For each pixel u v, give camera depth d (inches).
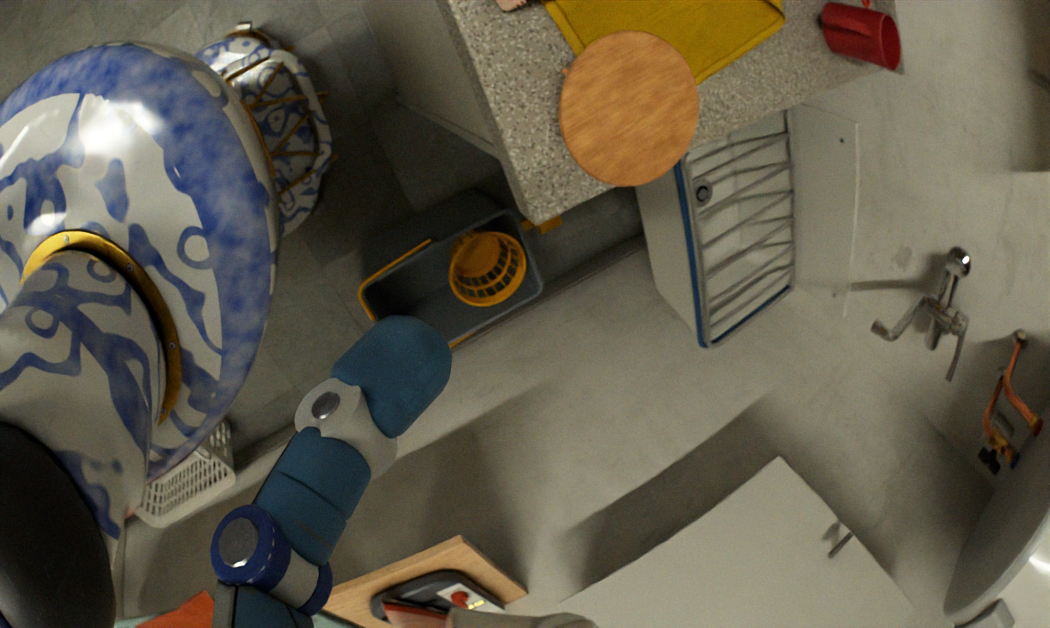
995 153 13.29
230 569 2.21
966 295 20.50
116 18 23.90
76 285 5.85
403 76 31.98
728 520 25.99
